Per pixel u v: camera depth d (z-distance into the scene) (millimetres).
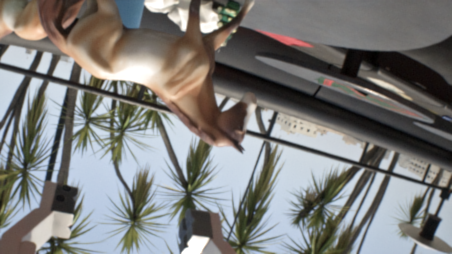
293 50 2483
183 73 316
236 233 3965
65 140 3135
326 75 1147
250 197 4061
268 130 3386
